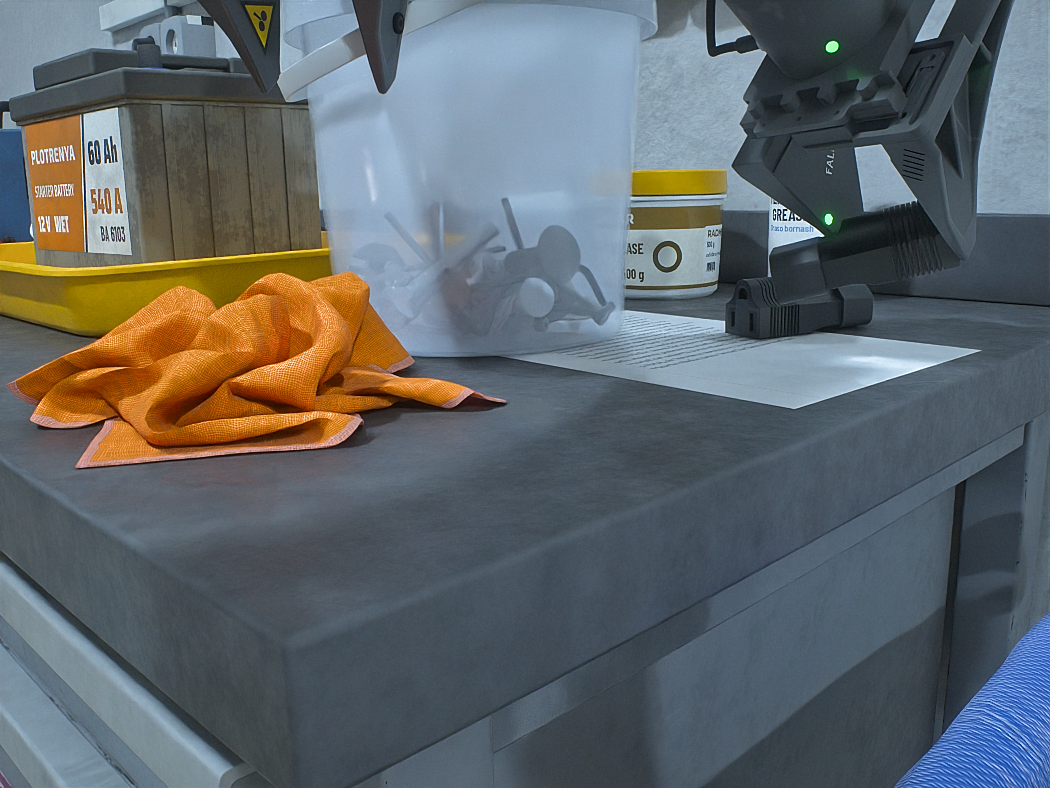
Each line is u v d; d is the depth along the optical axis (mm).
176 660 228
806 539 326
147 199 675
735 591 363
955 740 306
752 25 387
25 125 795
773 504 307
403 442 326
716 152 791
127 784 427
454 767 264
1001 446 555
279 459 309
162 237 687
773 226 639
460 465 298
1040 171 614
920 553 587
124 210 684
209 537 241
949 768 291
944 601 628
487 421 352
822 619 503
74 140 727
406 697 208
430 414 365
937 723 731
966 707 333
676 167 822
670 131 820
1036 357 475
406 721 209
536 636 235
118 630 256
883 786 600
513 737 285
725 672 440
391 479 285
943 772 289
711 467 289
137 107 661
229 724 212
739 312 521
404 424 351
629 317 607
